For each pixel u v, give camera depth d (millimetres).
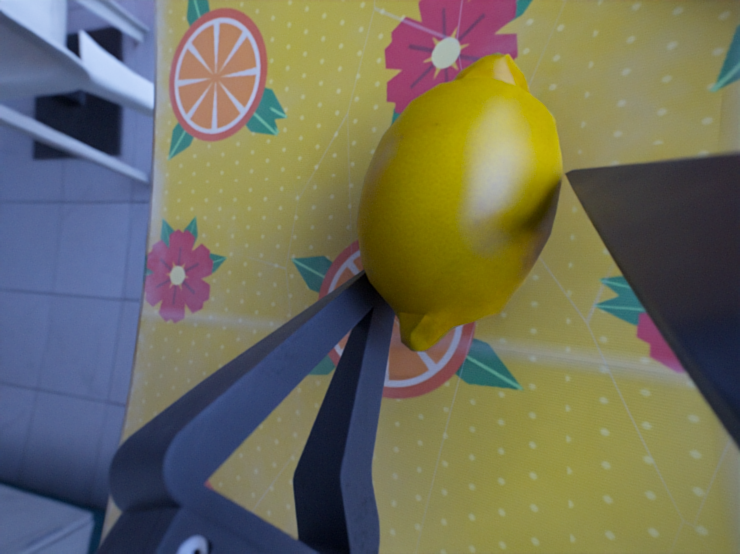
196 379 167
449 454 122
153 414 175
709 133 103
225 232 167
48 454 1385
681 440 101
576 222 112
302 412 145
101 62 768
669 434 102
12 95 841
